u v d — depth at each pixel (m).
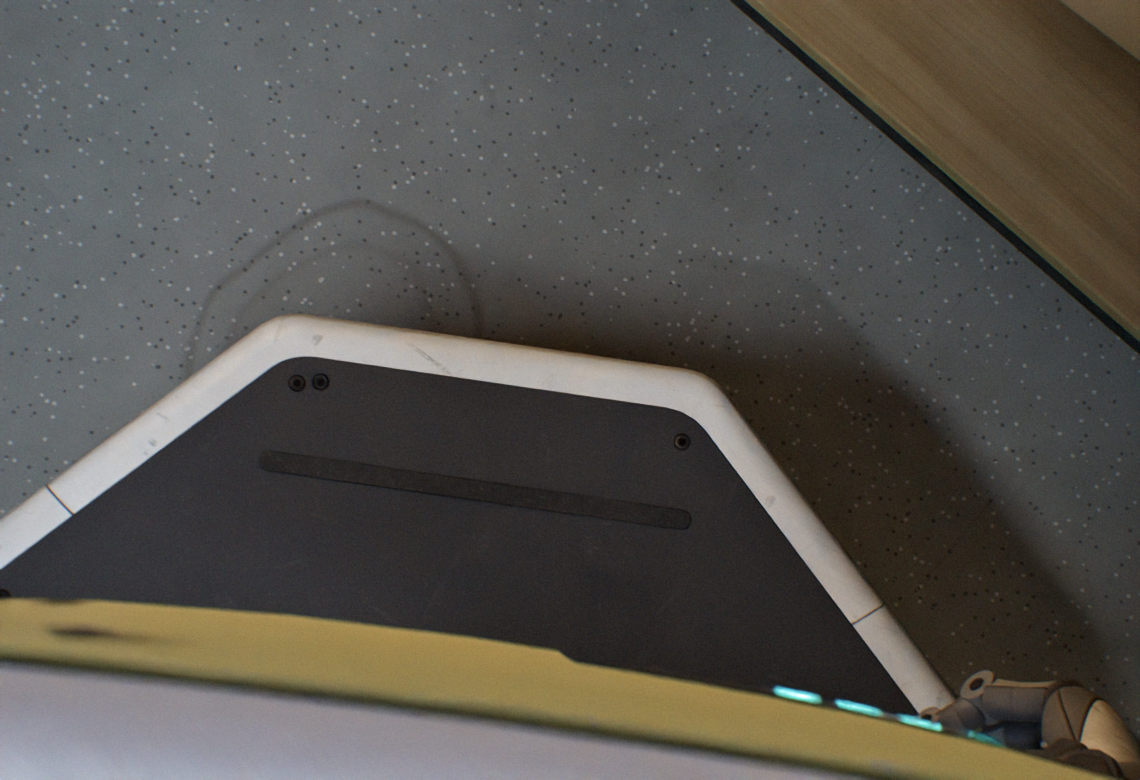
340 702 0.143
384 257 1.491
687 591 1.224
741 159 1.506
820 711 0.256
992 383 1.501
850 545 1.489
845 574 1.231
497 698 0.148
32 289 1.479
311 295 1.487
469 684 0.166
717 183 1.504
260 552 1.216
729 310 1.498
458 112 1.500
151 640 0.177
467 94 1.502
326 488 1.220
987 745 0.276
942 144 1.321
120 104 1.491
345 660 0.182
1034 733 1.050
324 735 0.121
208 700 0.129
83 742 0.116
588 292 1.495
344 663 0.176
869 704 1.223
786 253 1.502
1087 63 1.328
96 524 1.213
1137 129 1.326
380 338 1.231
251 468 1.219
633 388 1.232
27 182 1.485
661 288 1.497
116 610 0.275
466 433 1.226
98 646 0.152
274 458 1.219
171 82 1.494
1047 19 1.329
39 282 1.480
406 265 1.491
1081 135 1.325
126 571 1.212
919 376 1.500
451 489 1.222
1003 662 1.487
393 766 0.118
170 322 1.481
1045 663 1.488
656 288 1.497
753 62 1.511
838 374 1.497
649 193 1.501
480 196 1.497
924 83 1.323
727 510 1.228
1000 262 1.508
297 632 0.251
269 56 1.498
